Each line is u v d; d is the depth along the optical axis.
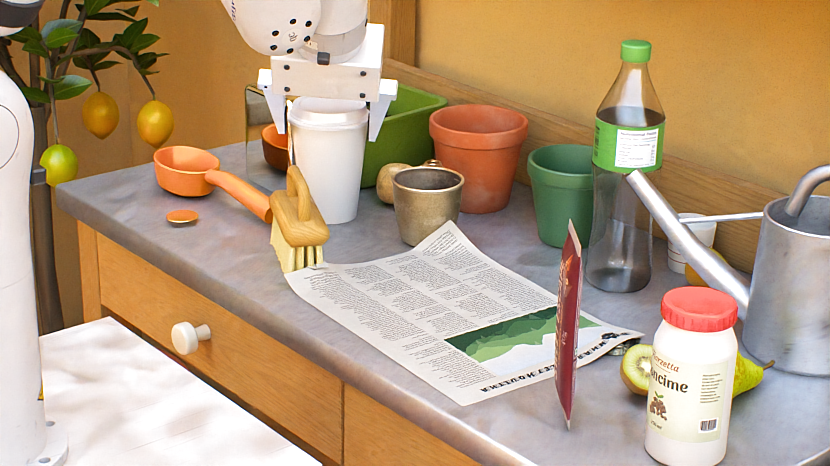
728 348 1.107
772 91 1.510
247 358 1.483
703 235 1.472
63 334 1.303
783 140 1.514
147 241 1.548
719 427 1.128
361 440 1.360
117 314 1.740
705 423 1.120
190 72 2.394
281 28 1.281
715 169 1.592
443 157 1.617
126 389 1.212
